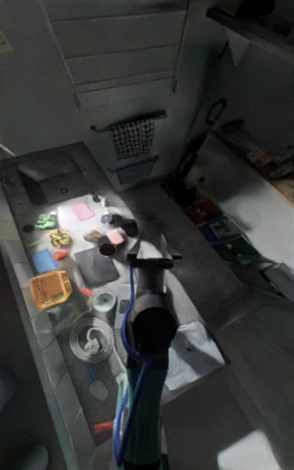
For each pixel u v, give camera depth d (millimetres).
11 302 251
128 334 213
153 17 540
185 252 1579
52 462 187
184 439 573
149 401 180
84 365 519
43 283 611
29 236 682
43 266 629
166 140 1231
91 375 502
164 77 752
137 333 154
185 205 1711
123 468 163
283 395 620
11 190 766
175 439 583
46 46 510
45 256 644
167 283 634
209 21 610
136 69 674
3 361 222
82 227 711
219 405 635
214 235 1410
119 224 717
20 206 726
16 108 643
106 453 469
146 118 948
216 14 523
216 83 854
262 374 726
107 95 723
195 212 1486
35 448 187
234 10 494
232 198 1244
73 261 650
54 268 635
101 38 541
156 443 169
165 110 945
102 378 508
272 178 743
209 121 918
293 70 483
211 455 507
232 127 835
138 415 175
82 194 778
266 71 649
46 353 474
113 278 631
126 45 584
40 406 206
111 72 649
